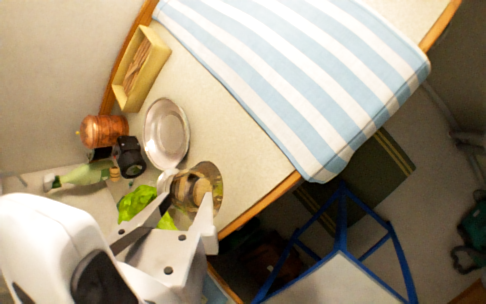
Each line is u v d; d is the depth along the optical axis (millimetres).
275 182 284
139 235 113
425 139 731
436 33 130
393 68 173
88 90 423
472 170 552
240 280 1193
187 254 106
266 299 520
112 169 515
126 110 403
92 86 425
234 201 326
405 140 798
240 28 273
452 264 601
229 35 285
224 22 286
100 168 511
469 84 330
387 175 869
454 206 633
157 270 91
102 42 350
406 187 815
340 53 208
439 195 697
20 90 235
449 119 614
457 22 211
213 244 140
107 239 112
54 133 413
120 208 335
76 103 418
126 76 401
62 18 218
